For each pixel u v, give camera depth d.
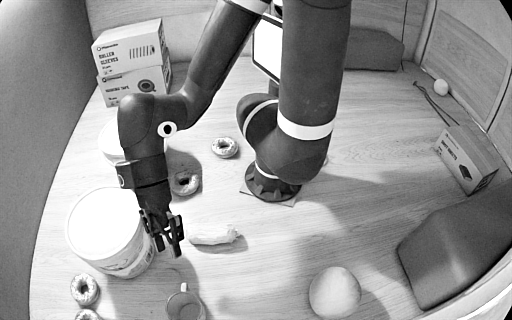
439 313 0.354
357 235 0.781
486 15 0.837
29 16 0.601
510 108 0.907
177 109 0.513
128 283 0.656
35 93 0.775
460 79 1.353
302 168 0.501
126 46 1.034
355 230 0.794
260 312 0.621
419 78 1.616
